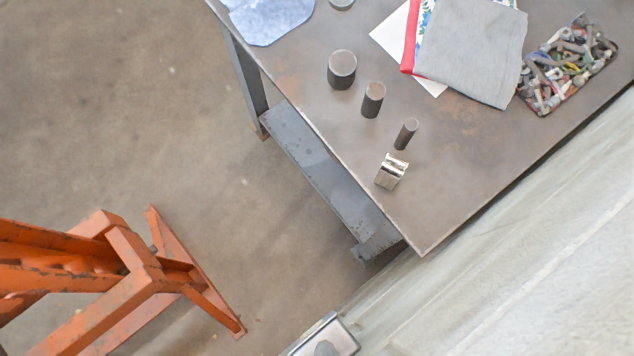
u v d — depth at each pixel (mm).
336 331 557
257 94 1470
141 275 902
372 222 1529
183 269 1608
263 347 1651
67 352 903
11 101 1834
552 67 895
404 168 768
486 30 901
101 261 993
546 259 332
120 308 902
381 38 918
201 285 1558
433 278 630
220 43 1894
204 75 1865
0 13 1913
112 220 943
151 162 1788
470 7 904
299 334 1662
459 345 308
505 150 873
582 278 256
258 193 1767
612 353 174
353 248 1721
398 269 1161
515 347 240
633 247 243
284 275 1704
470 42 890
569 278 270
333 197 1545
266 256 1718
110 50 1883
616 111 780
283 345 1654
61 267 802
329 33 920
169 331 1660
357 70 904
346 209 1537
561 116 888
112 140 1805
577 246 319
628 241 255
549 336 223
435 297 511
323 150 1578
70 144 1800
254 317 1672
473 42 891
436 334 369
